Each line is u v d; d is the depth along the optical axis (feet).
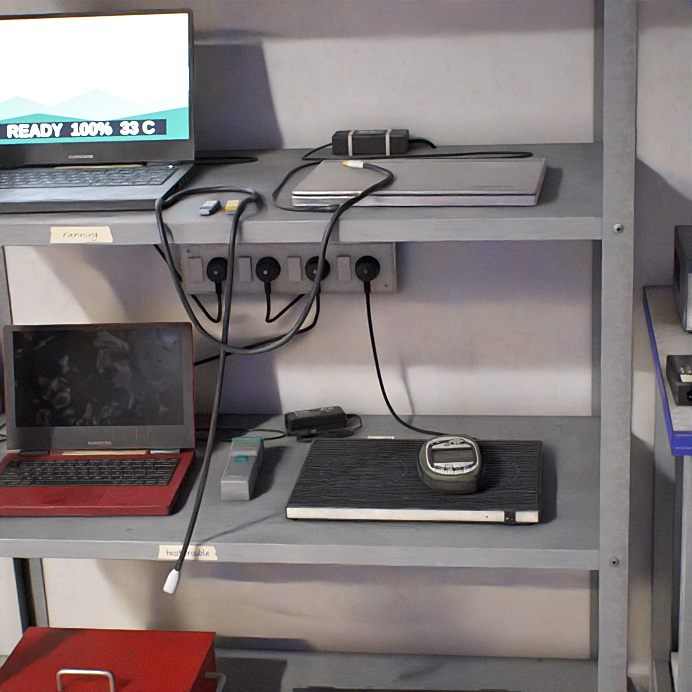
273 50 7.196
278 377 7.733
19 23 6.849
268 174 6.723
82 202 6.118
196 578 8.178
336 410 7.529
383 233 5.784
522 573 7.896
